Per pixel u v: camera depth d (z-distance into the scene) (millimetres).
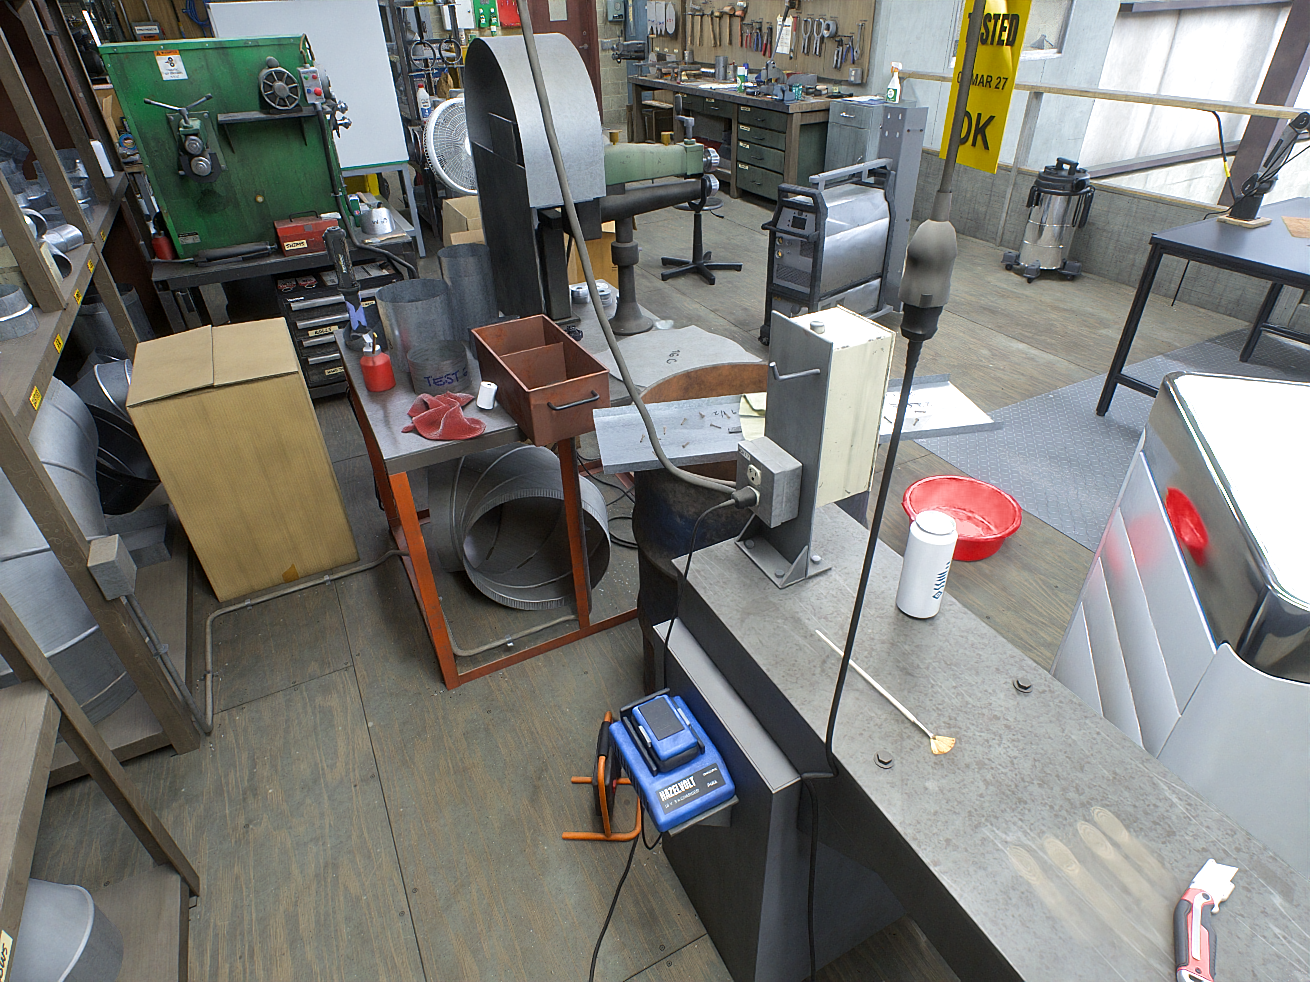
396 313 2012
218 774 1954
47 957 1329
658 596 1774
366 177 6851
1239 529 1102
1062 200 4587
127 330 2766
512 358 1906
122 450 2898
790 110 5882
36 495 1542
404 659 2273
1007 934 766
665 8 8330
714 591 1210
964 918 813
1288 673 1013
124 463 2908
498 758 1970
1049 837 850
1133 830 854
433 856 1752
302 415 2329
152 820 1558
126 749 1928
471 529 2758
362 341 2218
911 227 6029
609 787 1666
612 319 2325
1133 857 829
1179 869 816
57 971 1337
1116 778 910
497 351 2027
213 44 2905
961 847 844
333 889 1694
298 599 2513
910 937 1575
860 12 5914
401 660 2270
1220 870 803
